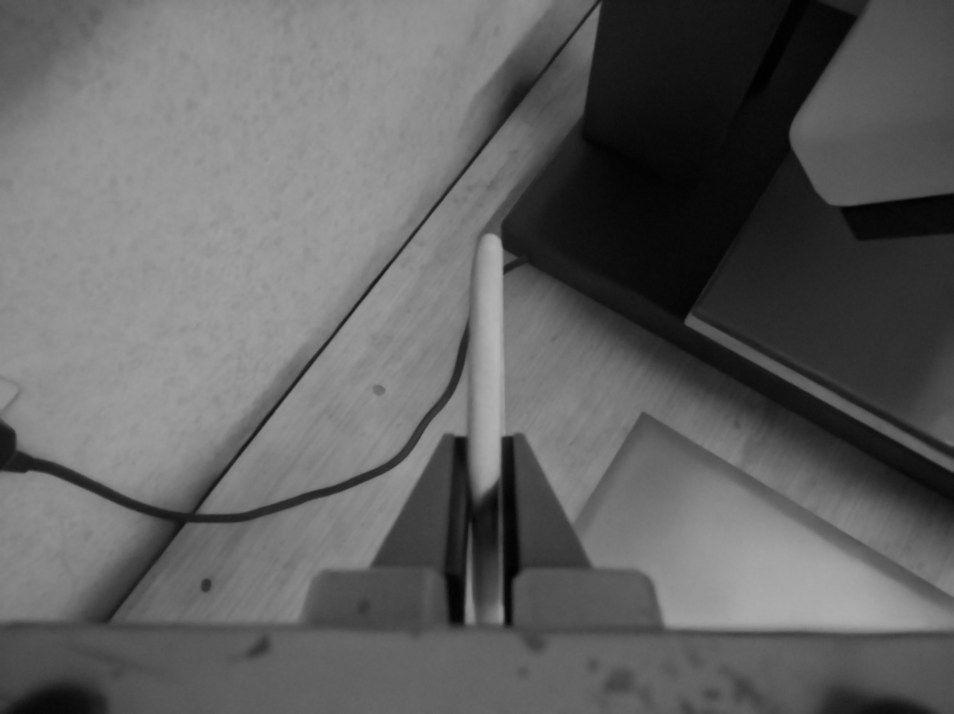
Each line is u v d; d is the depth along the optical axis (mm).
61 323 292
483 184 532
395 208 509
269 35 305
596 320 483
